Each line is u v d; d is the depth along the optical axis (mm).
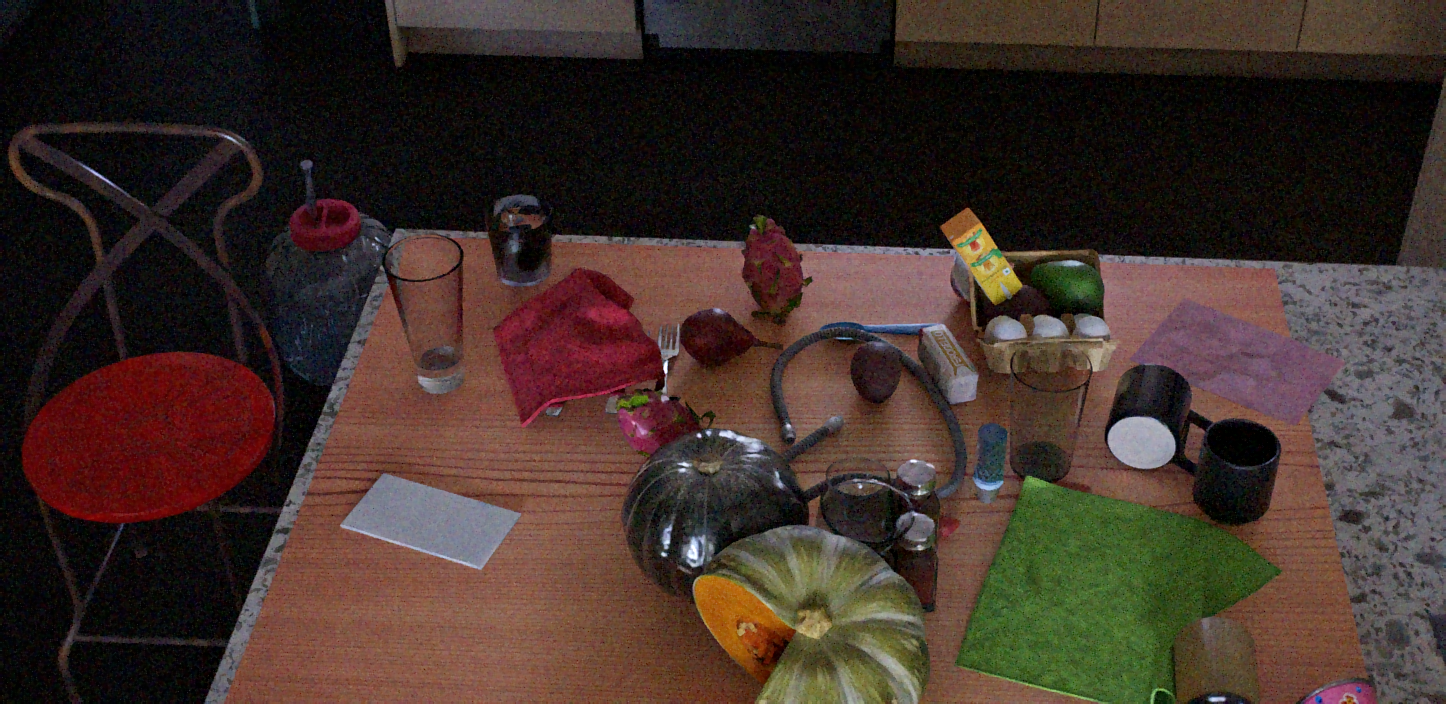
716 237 3986
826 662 1651
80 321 3793
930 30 4381
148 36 4713
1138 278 2323
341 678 1833
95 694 3018
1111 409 2043
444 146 4286
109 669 3059
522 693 1814
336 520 2008
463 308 2298
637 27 4469
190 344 3728
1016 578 1920
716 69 4537
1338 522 1984
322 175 4200
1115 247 3933
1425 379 2166
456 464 2075
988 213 4039
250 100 4460
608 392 2117
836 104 4401
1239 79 4458
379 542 1981
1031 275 2230
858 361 2126
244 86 4512
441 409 2149
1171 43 4347
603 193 4124
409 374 2200
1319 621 1870
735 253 2379
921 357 2183
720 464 1825
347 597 1919
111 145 4314
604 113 4387
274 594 1924
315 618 1897
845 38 4414
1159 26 4322
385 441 2107
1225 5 4273
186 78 4546
